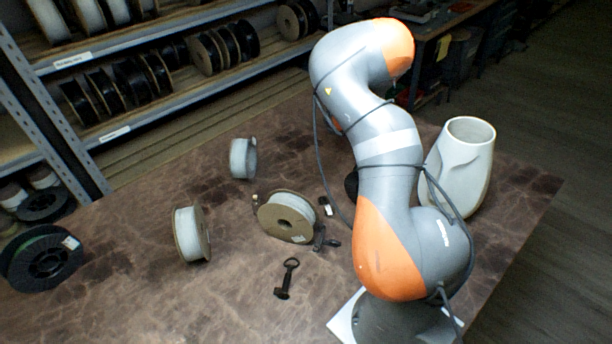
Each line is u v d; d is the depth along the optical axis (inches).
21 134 50.84
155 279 42.14
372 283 23.92
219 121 75.79
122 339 36.85
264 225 44.47
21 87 56.59
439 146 40.35
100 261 44.58
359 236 24.82
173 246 45.76
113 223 49.41
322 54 25.86
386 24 25.48
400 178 24.14
